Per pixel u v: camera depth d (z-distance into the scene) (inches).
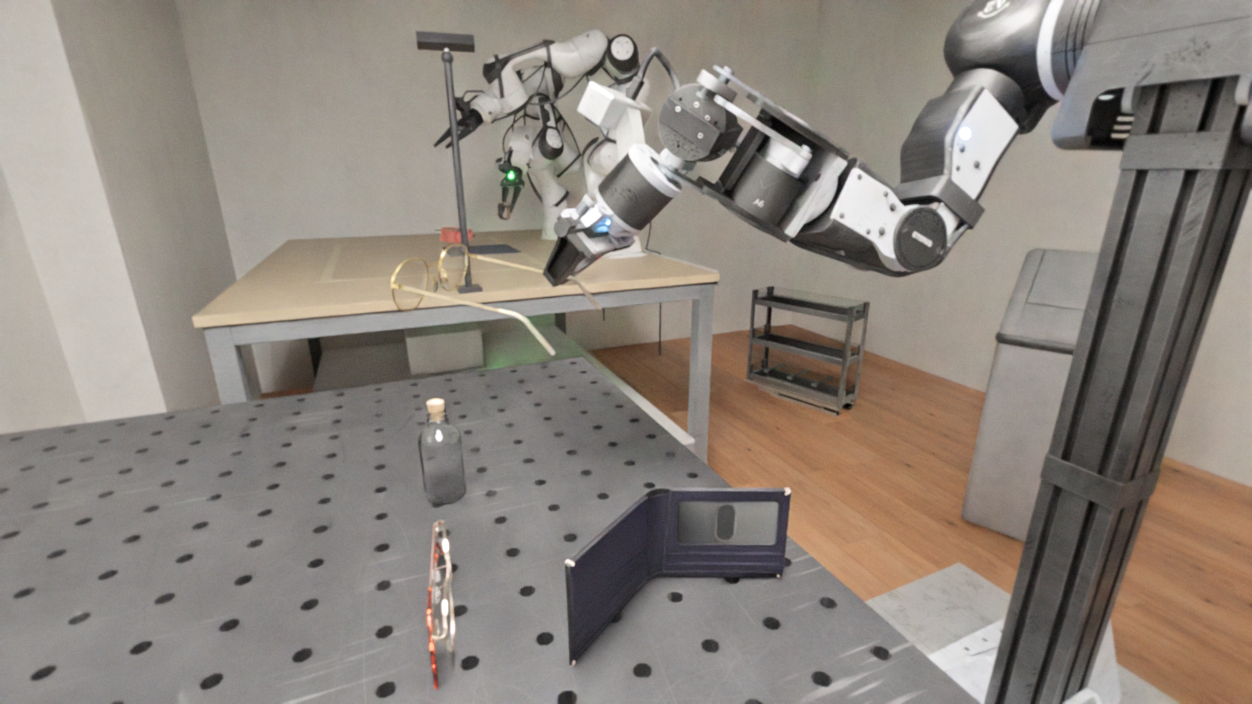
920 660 14.63
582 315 136.74
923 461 85.81
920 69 116.10
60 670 14.42
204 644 15.21
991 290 108.55
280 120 101.98
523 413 29.76
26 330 54.76
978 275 110.52
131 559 18.58
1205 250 16.84
